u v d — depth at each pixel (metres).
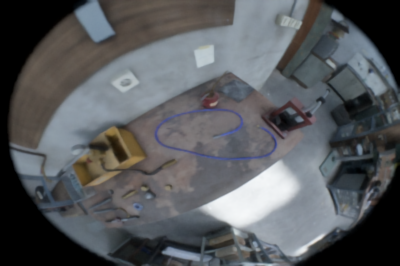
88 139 0.418
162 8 0.113
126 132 0.465
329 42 0.501
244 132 0.514
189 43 0.307
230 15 0.204
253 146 0.492
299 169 1.178
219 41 0.352
